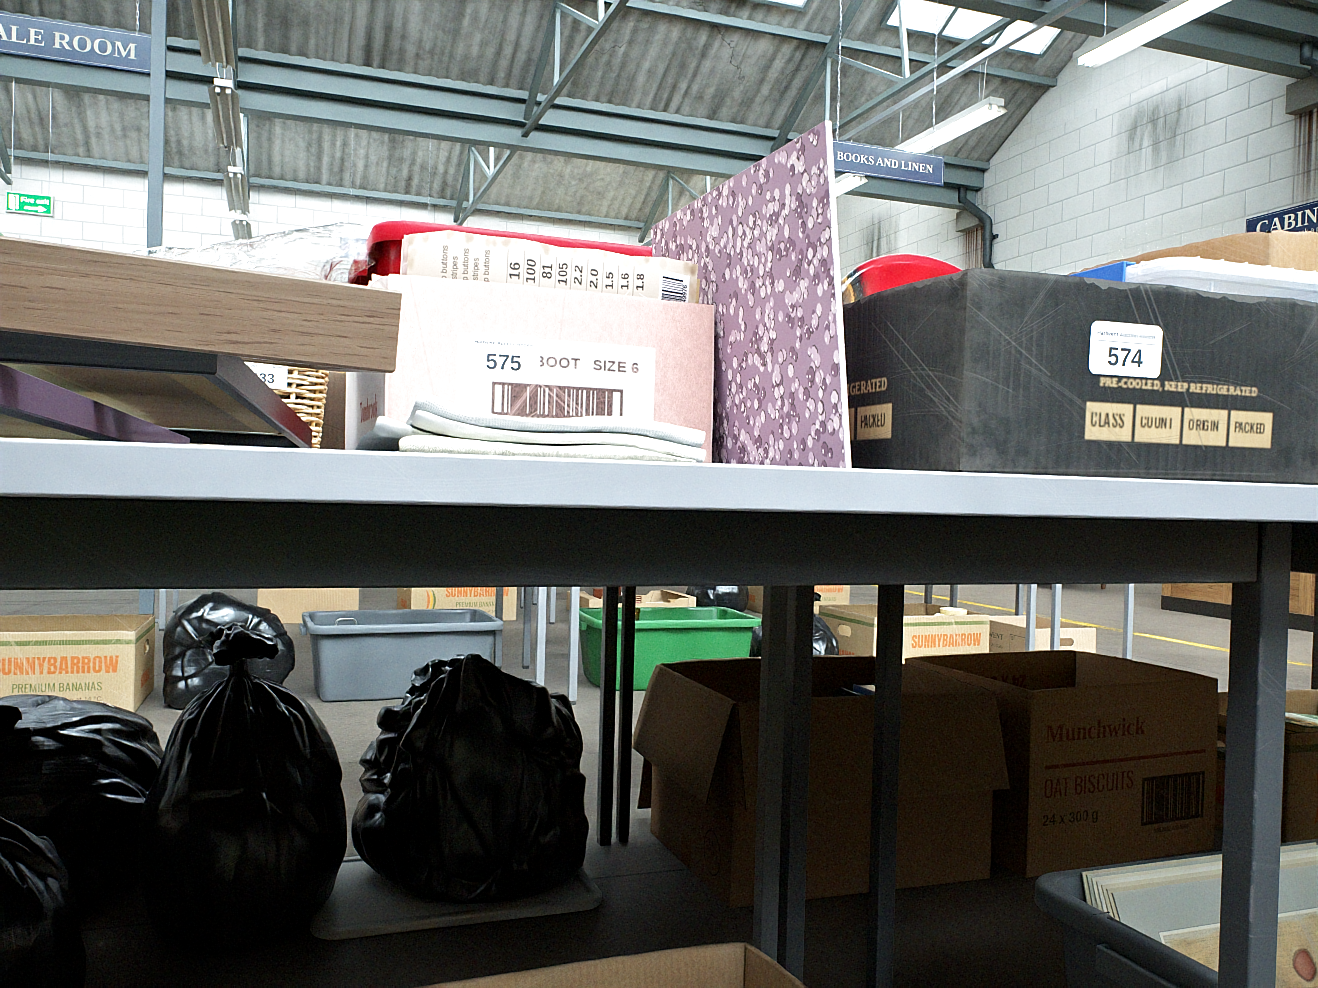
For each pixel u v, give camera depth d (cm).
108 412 76.4
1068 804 197.2
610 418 58.9
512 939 161.8
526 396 74.3
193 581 46.8
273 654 161.9
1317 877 128.4
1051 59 1094.1
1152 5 768.2
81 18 910.7
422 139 1349.3
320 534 48.6
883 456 67.2
